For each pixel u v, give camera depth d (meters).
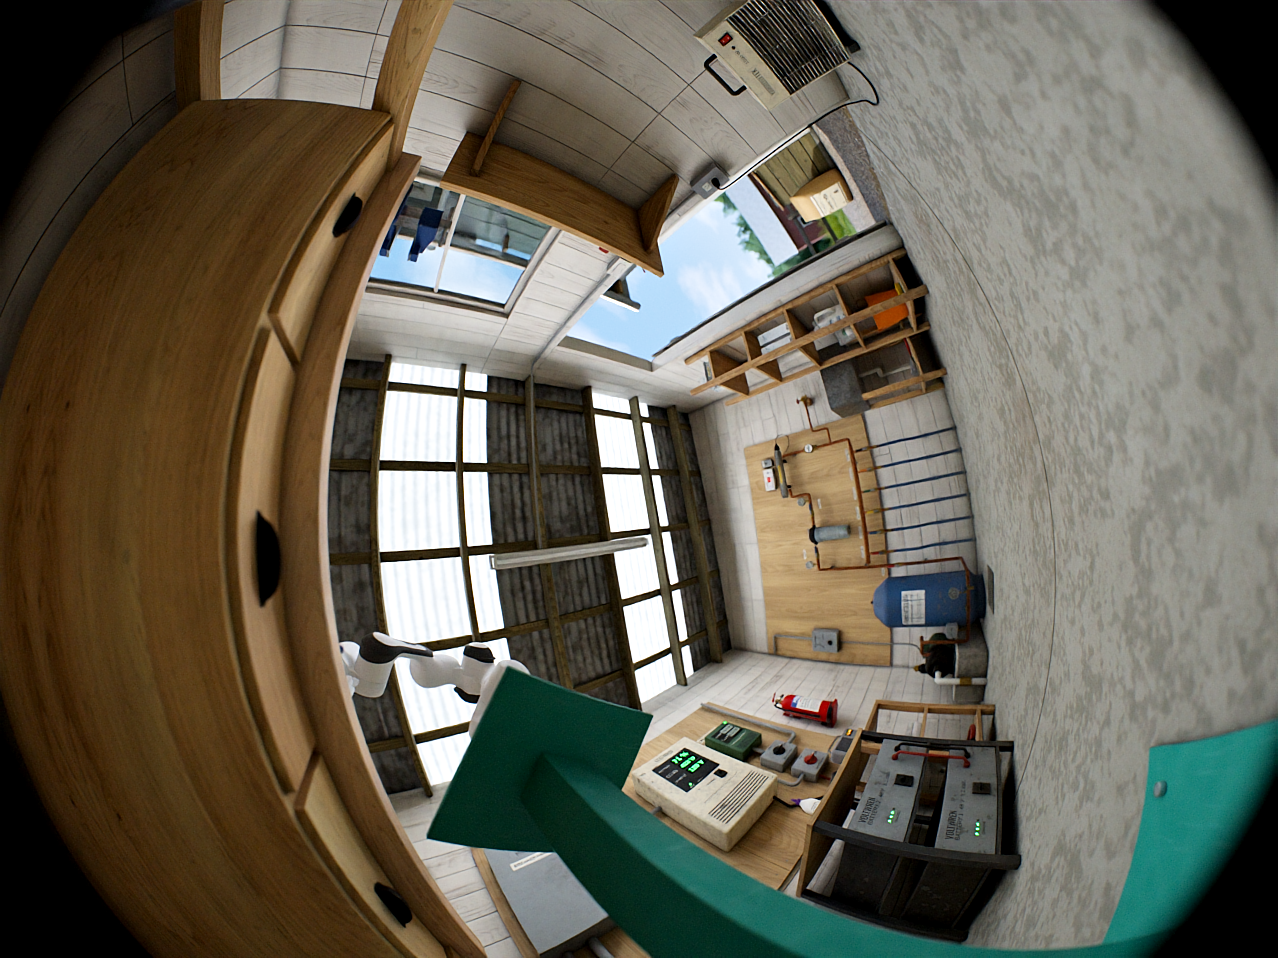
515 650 1.848
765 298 1.757
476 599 1.782
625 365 2.410
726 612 3.251
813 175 1.700
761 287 1.814
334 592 1.219
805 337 1.652
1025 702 0.427
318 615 0.252
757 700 2.031
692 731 1.762
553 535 2.271
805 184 1.802
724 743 1.484
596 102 0.571
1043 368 0.328
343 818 0.156
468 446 2.008
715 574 3.300
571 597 2.220
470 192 0.572
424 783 1.058
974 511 1.469
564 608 2.160
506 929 0.383
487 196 0.601
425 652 0.700
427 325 1.474
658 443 3.295
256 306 0.156
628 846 0.209
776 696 2.023
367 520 1.456
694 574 3.142
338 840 0.118
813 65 0.333
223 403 0.137
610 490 2.728
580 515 2.483
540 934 0.354
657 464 3.212
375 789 0.219
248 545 0.163
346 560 1.298
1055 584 0.371
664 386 2.894
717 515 3.391
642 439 2.942
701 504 3.492
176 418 0.096
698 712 1.992
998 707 0.682
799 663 2.463
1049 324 0.256
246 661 0.124
